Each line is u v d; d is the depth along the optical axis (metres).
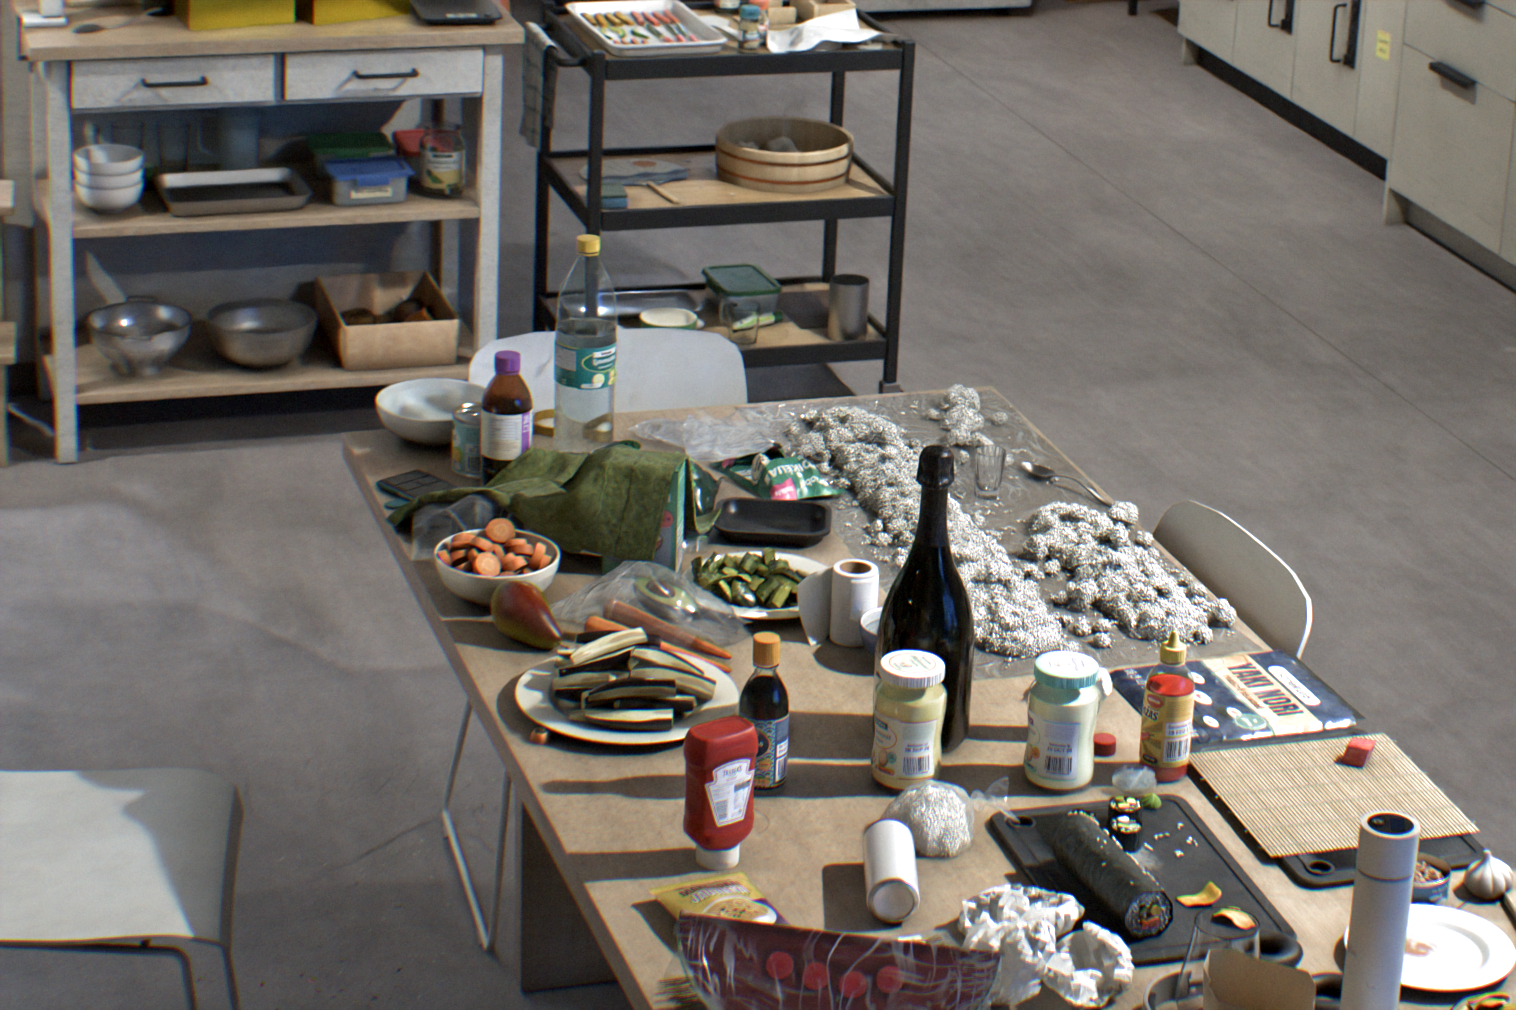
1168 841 3.805
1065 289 8.196
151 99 6.492
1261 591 4.531
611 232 8.386
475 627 4.253
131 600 6.052
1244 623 4.439
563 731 3.946
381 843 5.245
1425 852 3.816
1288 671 4.273
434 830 5.302
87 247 6.965
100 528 6.359
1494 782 5.734
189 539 6.344
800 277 7.557
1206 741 4.071
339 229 7.169
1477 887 3.728
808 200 7.028
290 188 6.858
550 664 4.124
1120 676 4.230
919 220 8.660
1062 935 3.596
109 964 4.808
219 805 4.365
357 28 6.655
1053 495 4.832
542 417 4.977
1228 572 4.614
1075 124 9.657
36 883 4.144
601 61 6.758
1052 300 8.107
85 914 4.063
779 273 8.164
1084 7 11.059
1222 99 10.040
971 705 4.139
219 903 4.126
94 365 6.786
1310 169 9.371
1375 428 7.398
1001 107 9.782
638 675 4.034
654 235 8.386
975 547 4.548
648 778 3.885
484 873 5.179
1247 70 9.930
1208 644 4.364
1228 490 6.982
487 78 6.759
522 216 8.462
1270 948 3.539
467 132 7.217
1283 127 9.781
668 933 3.538
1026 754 3.936
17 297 6.937
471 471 4.735
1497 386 7.720
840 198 7.057
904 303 8.010
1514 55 8.220
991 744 4.037
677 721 4.019
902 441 4.935
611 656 4.059
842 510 4.722
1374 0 9.165
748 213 6.981
